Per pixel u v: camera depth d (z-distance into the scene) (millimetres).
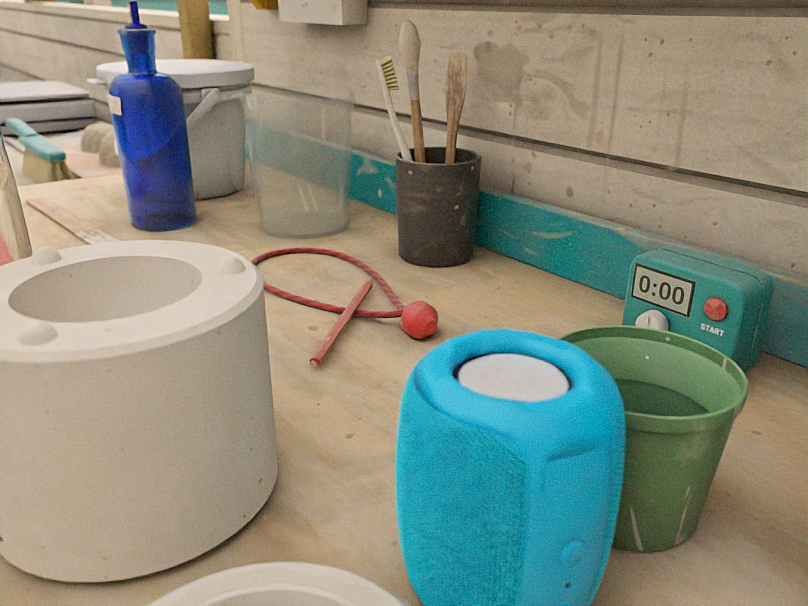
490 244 724
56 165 1134
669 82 551
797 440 421
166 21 1297
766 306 465
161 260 366
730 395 335
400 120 828
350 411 446
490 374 278
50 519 297
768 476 389
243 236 767
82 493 292
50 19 1897
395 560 329
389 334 547
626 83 581
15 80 2425
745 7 500
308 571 283
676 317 485
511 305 600
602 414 252
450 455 248
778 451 411
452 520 255
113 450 287
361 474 387
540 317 578
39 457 285
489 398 248
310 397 461
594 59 599
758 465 398
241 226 800
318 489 376
